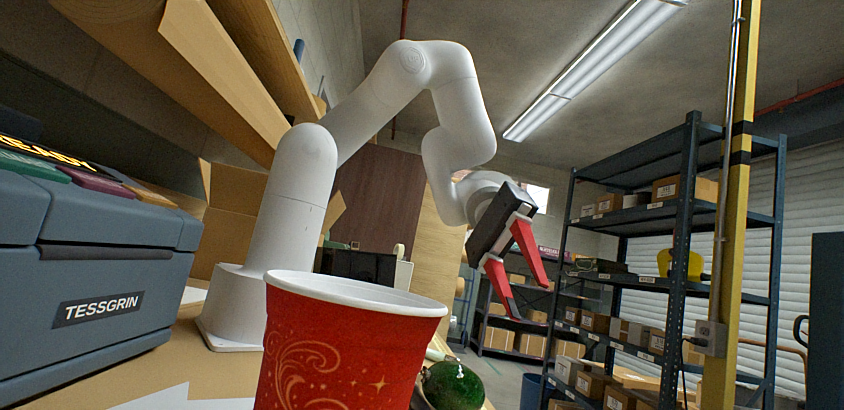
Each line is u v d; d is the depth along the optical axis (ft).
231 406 0.764
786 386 8.484
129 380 0.798
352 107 1.869
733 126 4.134
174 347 1.054
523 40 8.862
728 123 4.133
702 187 4.728
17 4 1.639
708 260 11.214
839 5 6.318
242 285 1.192
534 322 14.798
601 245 17.205
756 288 9.648
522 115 12.468
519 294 16.476
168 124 2.838
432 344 1.823
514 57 9.596
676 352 4.343
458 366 0.950
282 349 0.374
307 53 5.795
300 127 1.365
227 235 2.433
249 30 2.494
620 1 7.157
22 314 0.569
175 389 0.788
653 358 4.360
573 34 8.317
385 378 0.378
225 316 1.185
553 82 10.248
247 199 2.428
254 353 1.143
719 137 4.845
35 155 0.700
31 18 1.709
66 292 0.641
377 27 9.506
